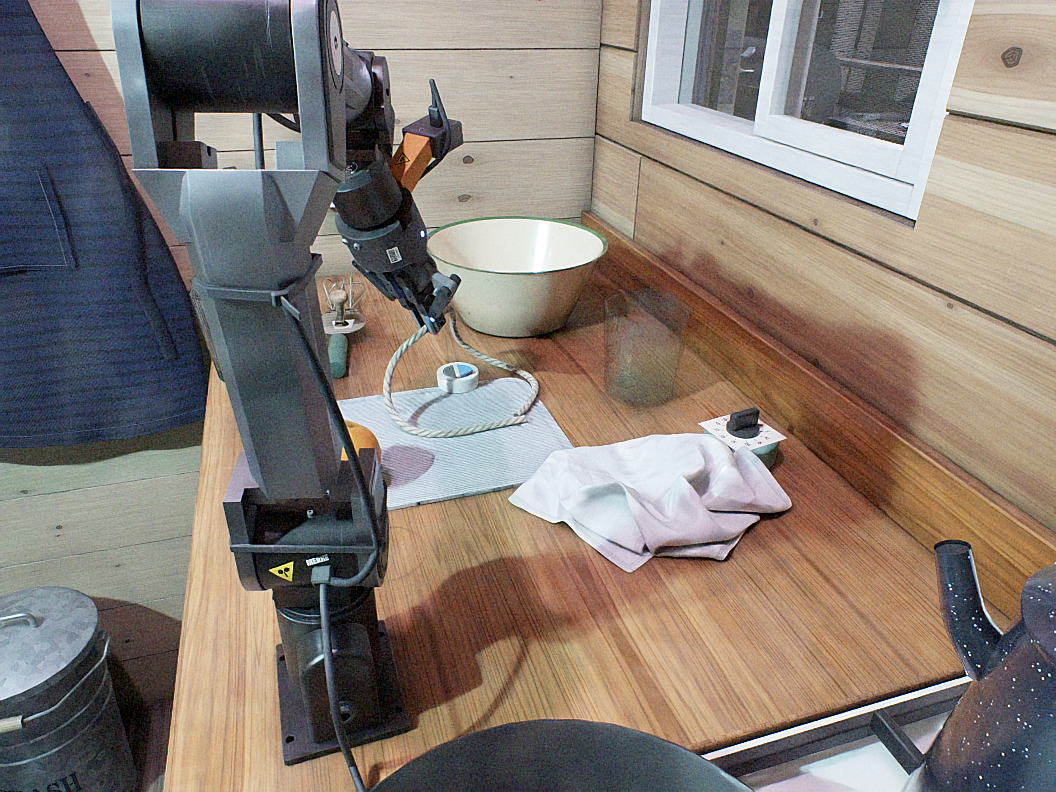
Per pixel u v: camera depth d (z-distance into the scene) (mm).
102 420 1212
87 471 1288
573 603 601
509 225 1164
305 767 471
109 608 1429
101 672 1261
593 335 1060
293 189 319
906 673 546
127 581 1412
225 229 318
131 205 1052
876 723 474
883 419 708
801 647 565
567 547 660
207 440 801
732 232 930
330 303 1080
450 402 874
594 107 1265
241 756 477
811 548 665
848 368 763
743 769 462
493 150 1246
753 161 909
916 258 661
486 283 967
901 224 677
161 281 1117
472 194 1270
